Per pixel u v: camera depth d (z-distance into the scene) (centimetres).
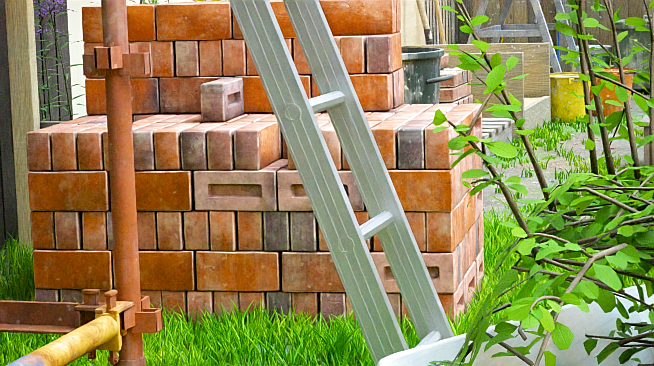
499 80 121.6
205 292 405.6
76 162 408.5
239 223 401.7
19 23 496.4
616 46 162.2
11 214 528.5
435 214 390.5
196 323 404.3
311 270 398.8
